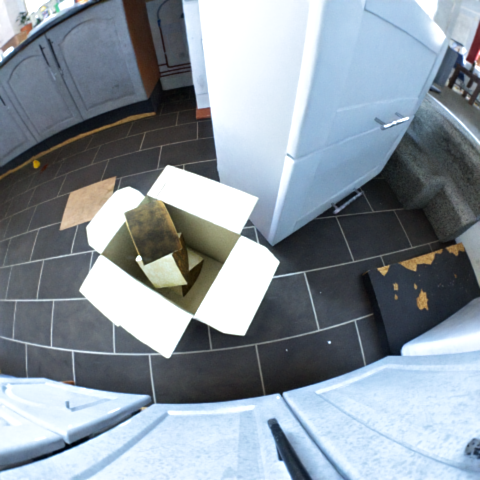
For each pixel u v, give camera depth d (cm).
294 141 33.1
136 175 88.4
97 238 42.5
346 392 26.9
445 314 51.3
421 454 5.8
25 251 69.4
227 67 34.3
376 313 56.7
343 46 18.2
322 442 14.3
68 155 103.8
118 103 96.6
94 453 10.8
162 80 131.8
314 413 22.3
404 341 49.1
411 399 15.1
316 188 54.9
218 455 14.7
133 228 40.7
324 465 10.0
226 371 52.0
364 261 67.4
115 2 40.3
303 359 53.2
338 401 24.9
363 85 28.3
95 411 20.9
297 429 18.7
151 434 20.0
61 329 54.4
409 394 16.6
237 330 34.8
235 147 53.6
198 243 61.9
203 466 12.4
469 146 48.2
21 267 65.2
